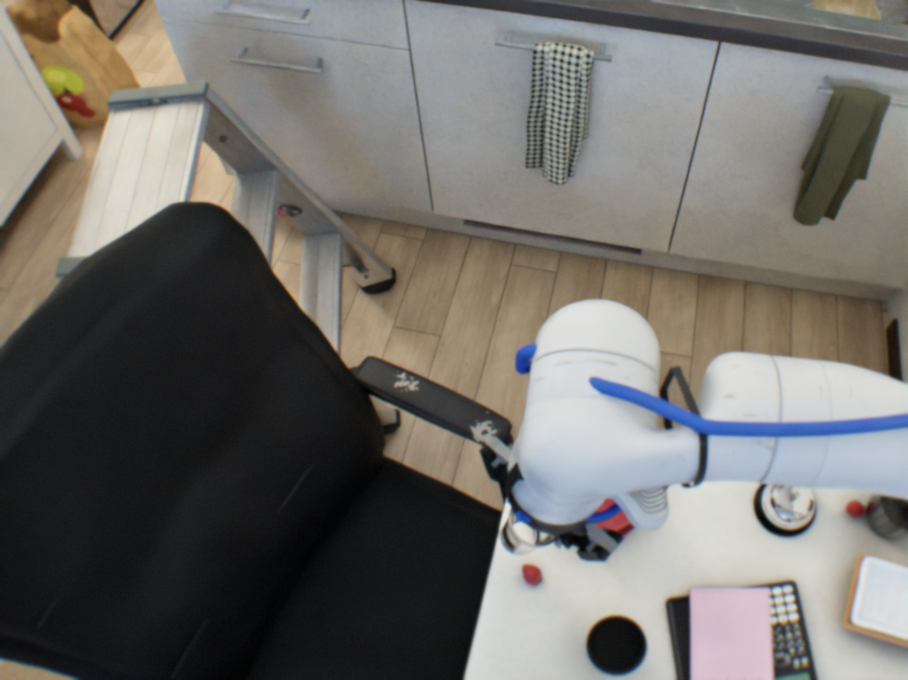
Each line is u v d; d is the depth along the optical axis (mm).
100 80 2275
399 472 1206
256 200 1536
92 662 723
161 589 796
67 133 2224
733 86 1465
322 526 1054
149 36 2700
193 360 818
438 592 1079
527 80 1566
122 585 757
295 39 1613
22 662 661
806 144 1537
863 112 1371
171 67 2586
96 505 726
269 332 924
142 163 1309
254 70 1714
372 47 1585
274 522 951
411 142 1789
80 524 709
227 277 826
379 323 1940
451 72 1593
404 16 1505
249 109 1824
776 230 1759
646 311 1970
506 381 1837
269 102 1788
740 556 900
